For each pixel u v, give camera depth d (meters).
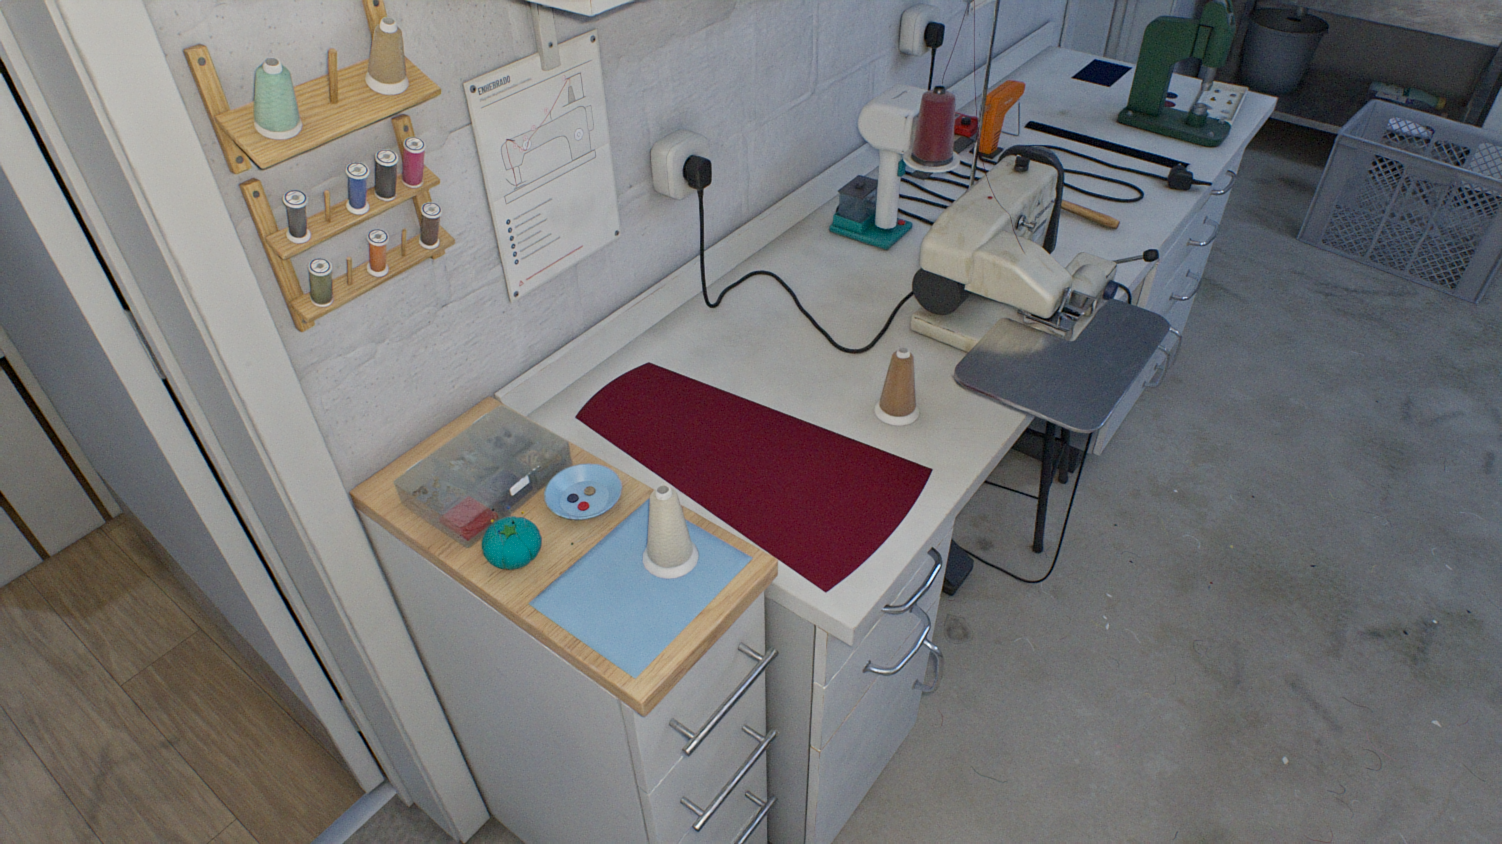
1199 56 1.937
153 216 0.844
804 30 1.568
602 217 1.342
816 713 1.238
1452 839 1.644
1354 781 1.737
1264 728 1.828
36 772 1.791
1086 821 1.697
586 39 1.184
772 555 1.153
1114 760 1.786
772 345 1.477
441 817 1.640
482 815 1.696
